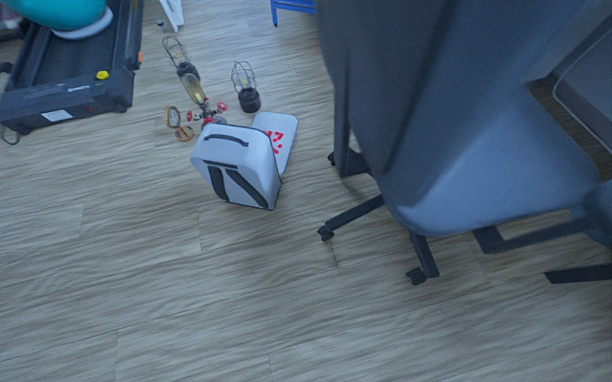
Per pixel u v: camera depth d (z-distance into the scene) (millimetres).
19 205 1040
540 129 522
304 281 843
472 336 747
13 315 843
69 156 1145
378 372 719
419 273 779
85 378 750
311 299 816
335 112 443
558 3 89
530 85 1194
